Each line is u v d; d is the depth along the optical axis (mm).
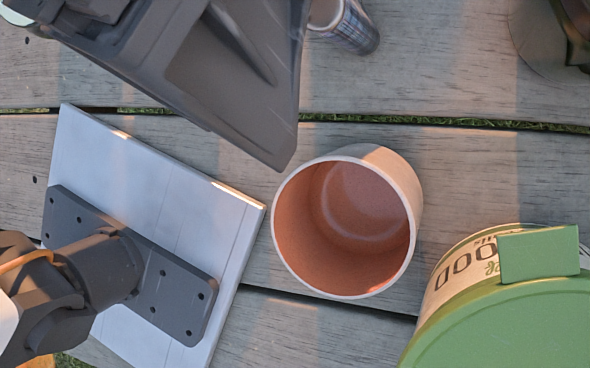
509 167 250
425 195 271
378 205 283
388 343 302
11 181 420
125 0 77
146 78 81
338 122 287
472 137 255
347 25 184
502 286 157
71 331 262
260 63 115
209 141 321
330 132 286
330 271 248
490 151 252
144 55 78
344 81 275
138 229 351
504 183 253
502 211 257
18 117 398
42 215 410
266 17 116
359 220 290
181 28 81
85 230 361
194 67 106
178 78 104
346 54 271
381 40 262
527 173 247
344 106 279
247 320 343
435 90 257
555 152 239
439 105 258
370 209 285
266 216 317
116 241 340
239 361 354
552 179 242
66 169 369
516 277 154
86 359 434
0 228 448
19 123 398
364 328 307
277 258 320
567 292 147
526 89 238
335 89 278
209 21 98
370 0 259
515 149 247
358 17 197
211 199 319
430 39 252
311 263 246
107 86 346
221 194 315
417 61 257
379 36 258
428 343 170
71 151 362
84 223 360
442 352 170
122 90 341
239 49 108
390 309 296
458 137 257
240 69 117
